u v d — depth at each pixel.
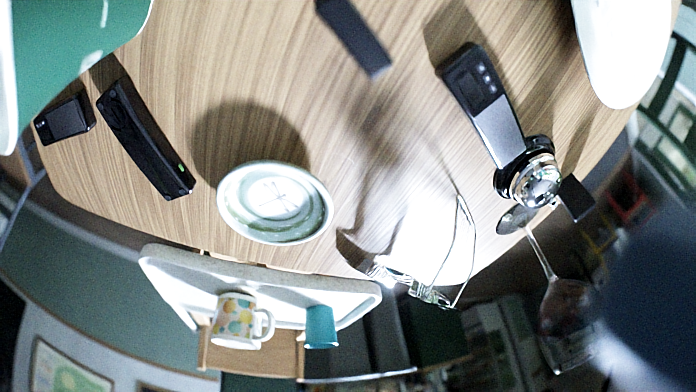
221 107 0.137
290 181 0.177
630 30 0.071
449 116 0.159
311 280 0.325
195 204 0.196
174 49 0.101
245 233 0.196
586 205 0.186
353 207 0.218
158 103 0.123
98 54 0.056
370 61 0.078
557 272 3.385
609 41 0.089
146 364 0.980
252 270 0.298
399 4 0.103
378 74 0.083
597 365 2.017
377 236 0.255
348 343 0.948
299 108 0.146
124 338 0.997
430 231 0.260
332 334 0.370
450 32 0.115
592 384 1.540
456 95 0.130
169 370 1.058
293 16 0.104
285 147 0.166
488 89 0.126
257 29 0.106
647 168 1.021
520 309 3.351
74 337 0.678
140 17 0.072
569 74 0.127
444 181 0.206
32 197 0.831
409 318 2.155
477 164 0.194
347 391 3.100
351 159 0.180
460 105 0.136
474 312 3.194
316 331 0.364
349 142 0.169
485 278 2.516
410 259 0.303
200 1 0.085
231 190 0.171
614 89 0.116
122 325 1.052
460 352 1.986
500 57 0.125
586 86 0.133
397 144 0.174
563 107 0.152
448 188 0.213
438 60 0.129
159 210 0.196
